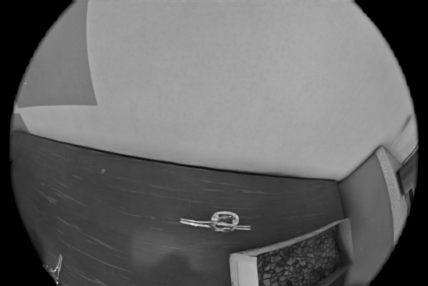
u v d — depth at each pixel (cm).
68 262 10.7
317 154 25.0
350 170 30.8
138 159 26.1
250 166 28.3
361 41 7.0
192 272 17.5
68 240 13.3
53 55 7.9
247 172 30.1
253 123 19.9
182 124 20.4
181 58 13.0
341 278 16.7
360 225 22.9
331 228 21.8
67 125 19.2
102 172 22.7
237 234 22.4
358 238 21.7
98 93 15.2
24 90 8.6
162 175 25.5
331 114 17.2
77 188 19.3
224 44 11.8
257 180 28.9
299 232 24.0
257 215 24.9
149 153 25.8
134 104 17.4
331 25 7.5
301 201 28.1
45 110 15.0
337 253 18.2
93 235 16.2
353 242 22.9
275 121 19.4
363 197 25.1
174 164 28.4
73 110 16.7
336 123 18.4
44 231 11.0
